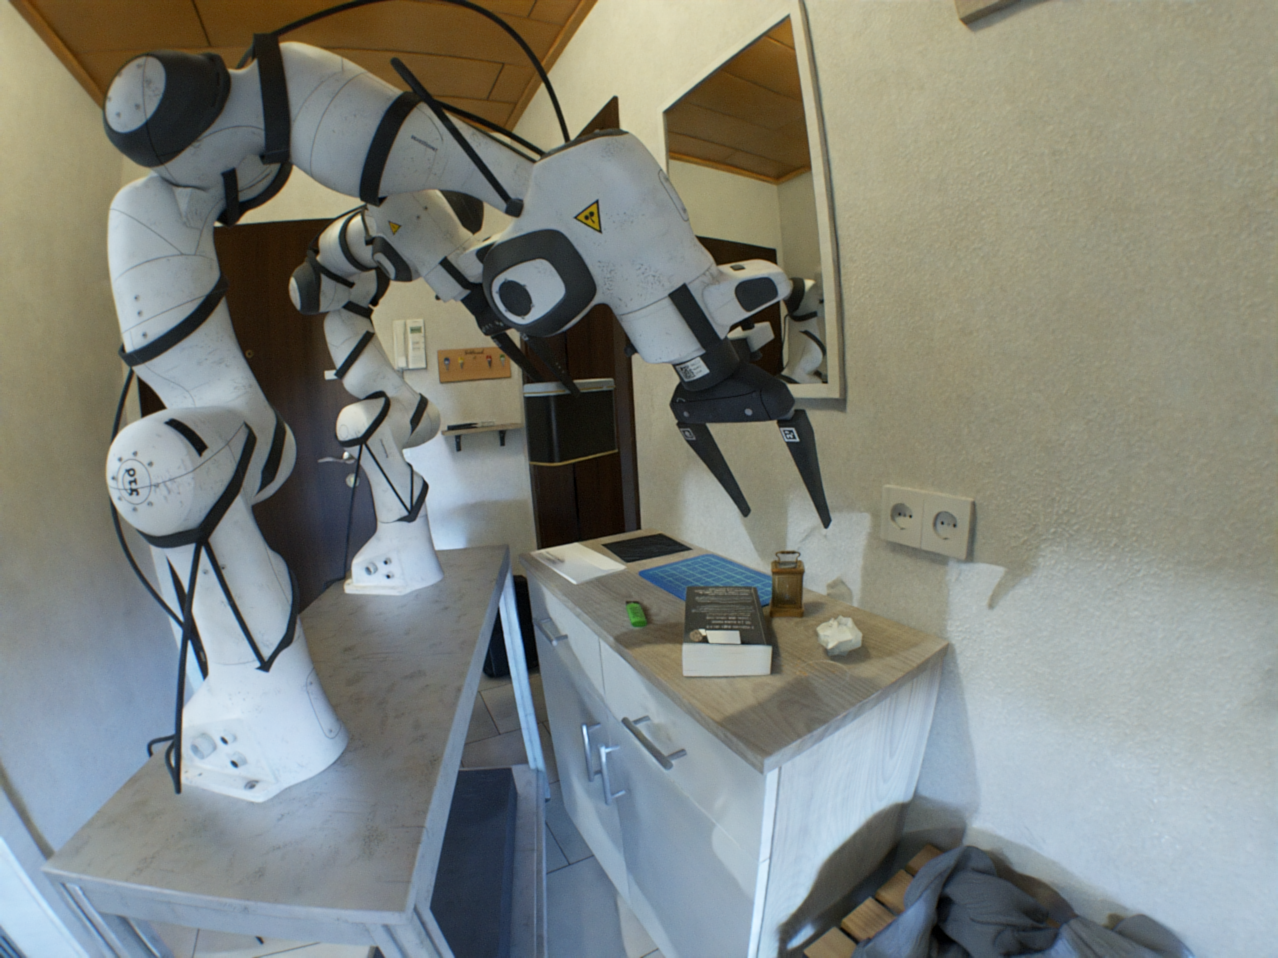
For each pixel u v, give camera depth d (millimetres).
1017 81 400
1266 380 269
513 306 375
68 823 670
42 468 864
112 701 1011
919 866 596
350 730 503
